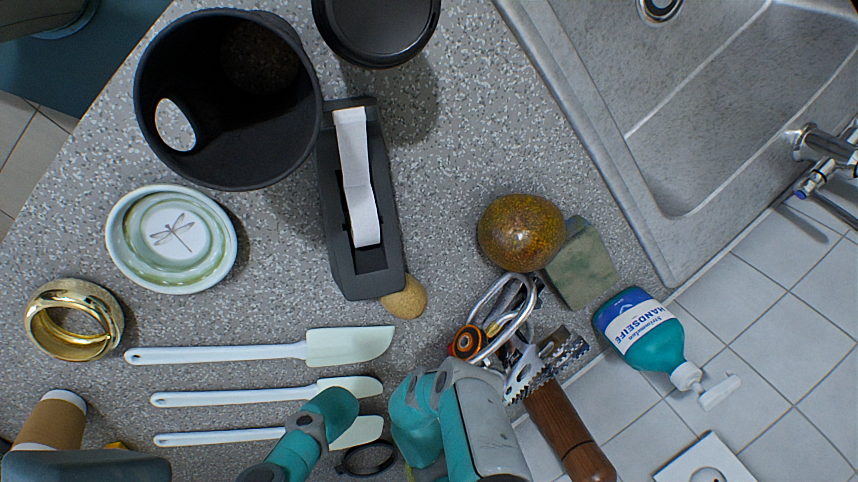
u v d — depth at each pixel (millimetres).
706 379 475
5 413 366
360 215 301
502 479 105
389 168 355
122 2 691
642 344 461
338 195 314
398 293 372
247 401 433
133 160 295
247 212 340
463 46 321
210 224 327
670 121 577
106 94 268
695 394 474
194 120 211
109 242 296
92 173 290
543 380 392
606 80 558
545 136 381
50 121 987
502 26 321
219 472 492
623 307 502
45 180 281
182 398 409
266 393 434
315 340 417
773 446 391
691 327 521
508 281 452
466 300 457
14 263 302
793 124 463
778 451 385
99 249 319
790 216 507
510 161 384
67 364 361
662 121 586
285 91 289
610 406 533
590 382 569
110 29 706
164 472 69
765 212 530
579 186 421
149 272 326
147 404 410
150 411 416
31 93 711
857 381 363
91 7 672
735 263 526
